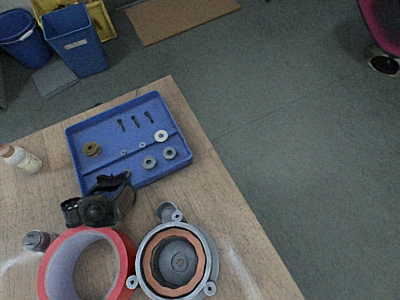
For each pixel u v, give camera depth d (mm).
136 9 1831
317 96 1377
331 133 1269
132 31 1749
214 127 1342
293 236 1066
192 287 261
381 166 1172
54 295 274
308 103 1362
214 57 1573
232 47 1599
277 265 311
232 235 331
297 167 1203
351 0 1706
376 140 1232
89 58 1477
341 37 1560
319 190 1145
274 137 1286
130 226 347
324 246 1039
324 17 1653
